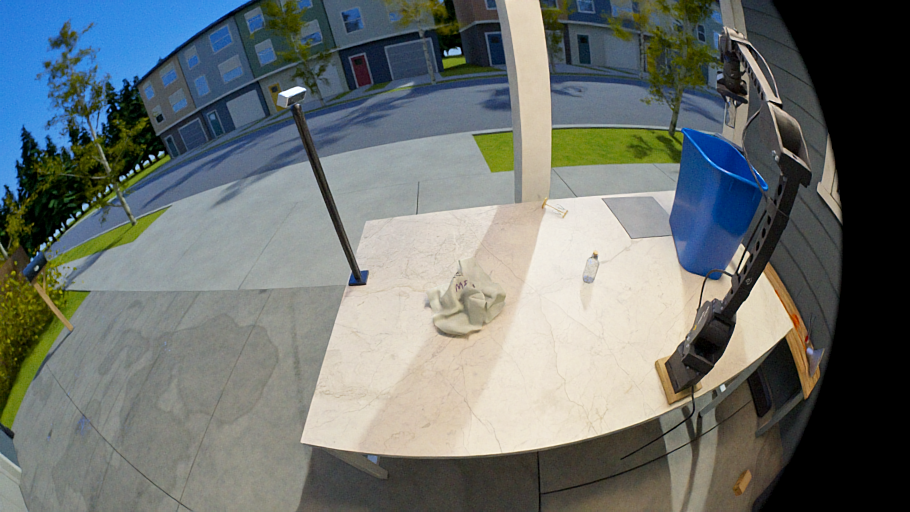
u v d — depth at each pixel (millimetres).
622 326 516
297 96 580
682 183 558
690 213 496
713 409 499
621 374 431
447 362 611
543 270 742
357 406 574
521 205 1021
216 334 1863
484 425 469
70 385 1583
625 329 506
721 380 258
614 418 368
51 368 1844
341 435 523
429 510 779
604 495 561
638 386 390
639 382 395
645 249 659
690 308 443
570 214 901
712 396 548
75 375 1703
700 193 425
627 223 769
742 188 273
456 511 749
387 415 542
